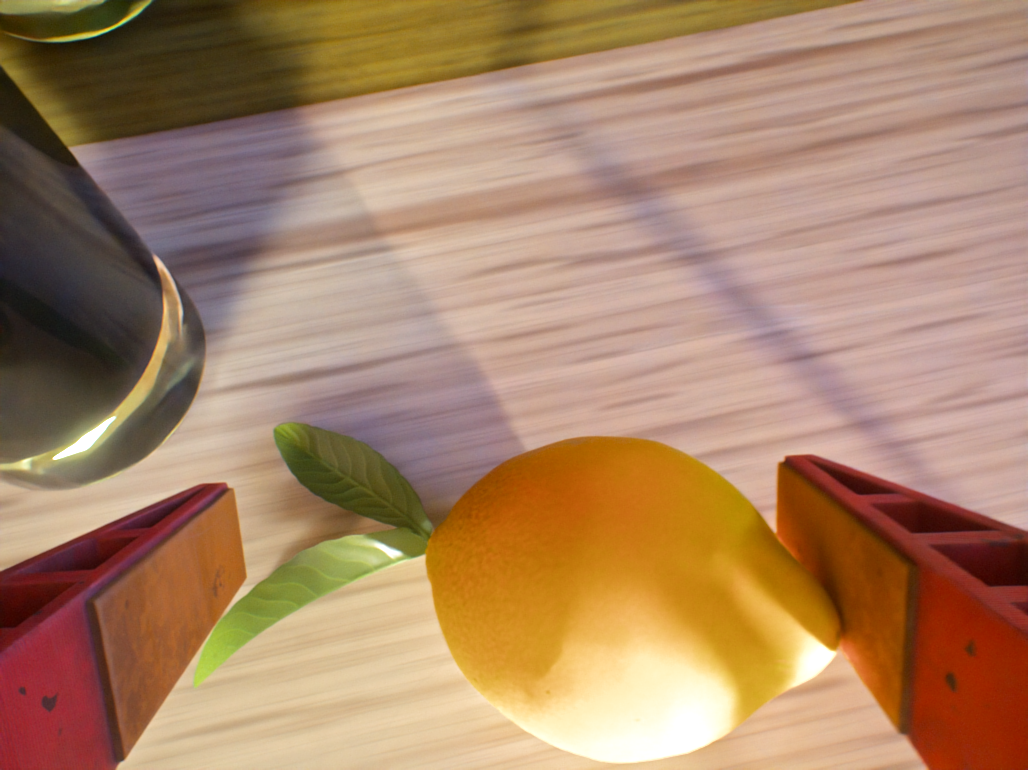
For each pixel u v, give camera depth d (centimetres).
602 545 8.8
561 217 15.7
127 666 8.2
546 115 16.6
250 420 14.2
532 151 16.3
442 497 13.6
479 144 16.4
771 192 15.8
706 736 9.0
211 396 14.4
